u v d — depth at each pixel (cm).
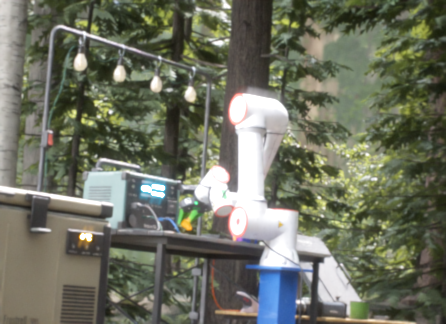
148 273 838.8
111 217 388.9
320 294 528.3
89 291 379.4
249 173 427.1
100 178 420.2
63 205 370.7
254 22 966.8
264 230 424.3
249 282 943.5
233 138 955.6
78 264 375.9
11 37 713.2
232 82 965.6
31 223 357.3
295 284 431.8
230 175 951.6
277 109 436.7
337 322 489.3
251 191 425.6
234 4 977.9
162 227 428.8
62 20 867.9
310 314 470.9
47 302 364.6
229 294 934.8
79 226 376.6
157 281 394.6
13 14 715.3
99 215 384.7
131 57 887.2
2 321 349.7
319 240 570.4
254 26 966.5
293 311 430.5
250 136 430.0
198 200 463.8
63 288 370.3
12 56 712.0
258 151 429.6
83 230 378.0
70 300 372.6
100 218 386.8
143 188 420.5
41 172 436.8
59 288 368.9
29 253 358.9
